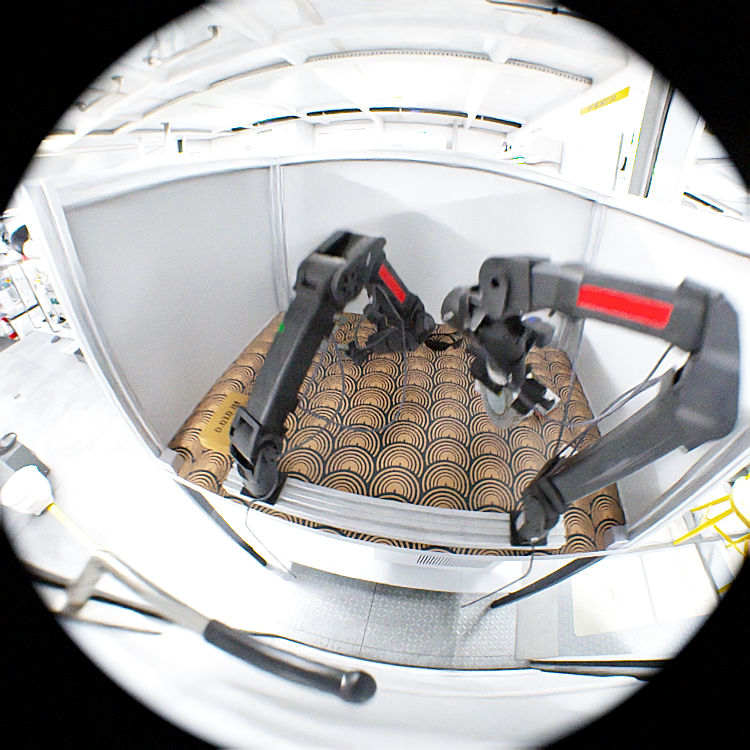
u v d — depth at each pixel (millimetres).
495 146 2419
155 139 1597
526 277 270
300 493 468
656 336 171
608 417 590
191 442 562
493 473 543
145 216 375
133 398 406
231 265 703
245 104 1396
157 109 961
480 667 666
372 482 528
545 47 508
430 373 784
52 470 1063
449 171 685
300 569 1009
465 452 585
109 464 1226
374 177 736
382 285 479
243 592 882
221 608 801
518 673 485
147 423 445
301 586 948
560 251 745
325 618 846
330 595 930
